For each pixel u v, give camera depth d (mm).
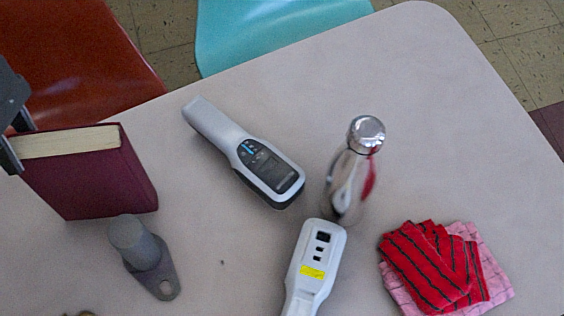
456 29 1004
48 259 790
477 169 881
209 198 843
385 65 962
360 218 819
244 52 1315
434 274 756
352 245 819
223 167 866
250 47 1324
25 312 753
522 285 799
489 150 896
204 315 766
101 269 788
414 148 893
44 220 816
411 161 883
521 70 1872
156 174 857
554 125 1780
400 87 943
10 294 763
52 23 1079
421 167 879
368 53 971
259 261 803
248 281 790
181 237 814
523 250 823
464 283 737
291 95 928
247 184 832
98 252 799
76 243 803
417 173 874
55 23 1081
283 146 886
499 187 868
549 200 861
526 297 791
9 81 599
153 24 1898
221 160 871
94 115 1234
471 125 916
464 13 1972
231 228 824
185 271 792
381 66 960
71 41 1127
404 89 941
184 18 1913
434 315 741
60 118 1224
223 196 845
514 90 1834
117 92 1231
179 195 843
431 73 958
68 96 1219
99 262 792
